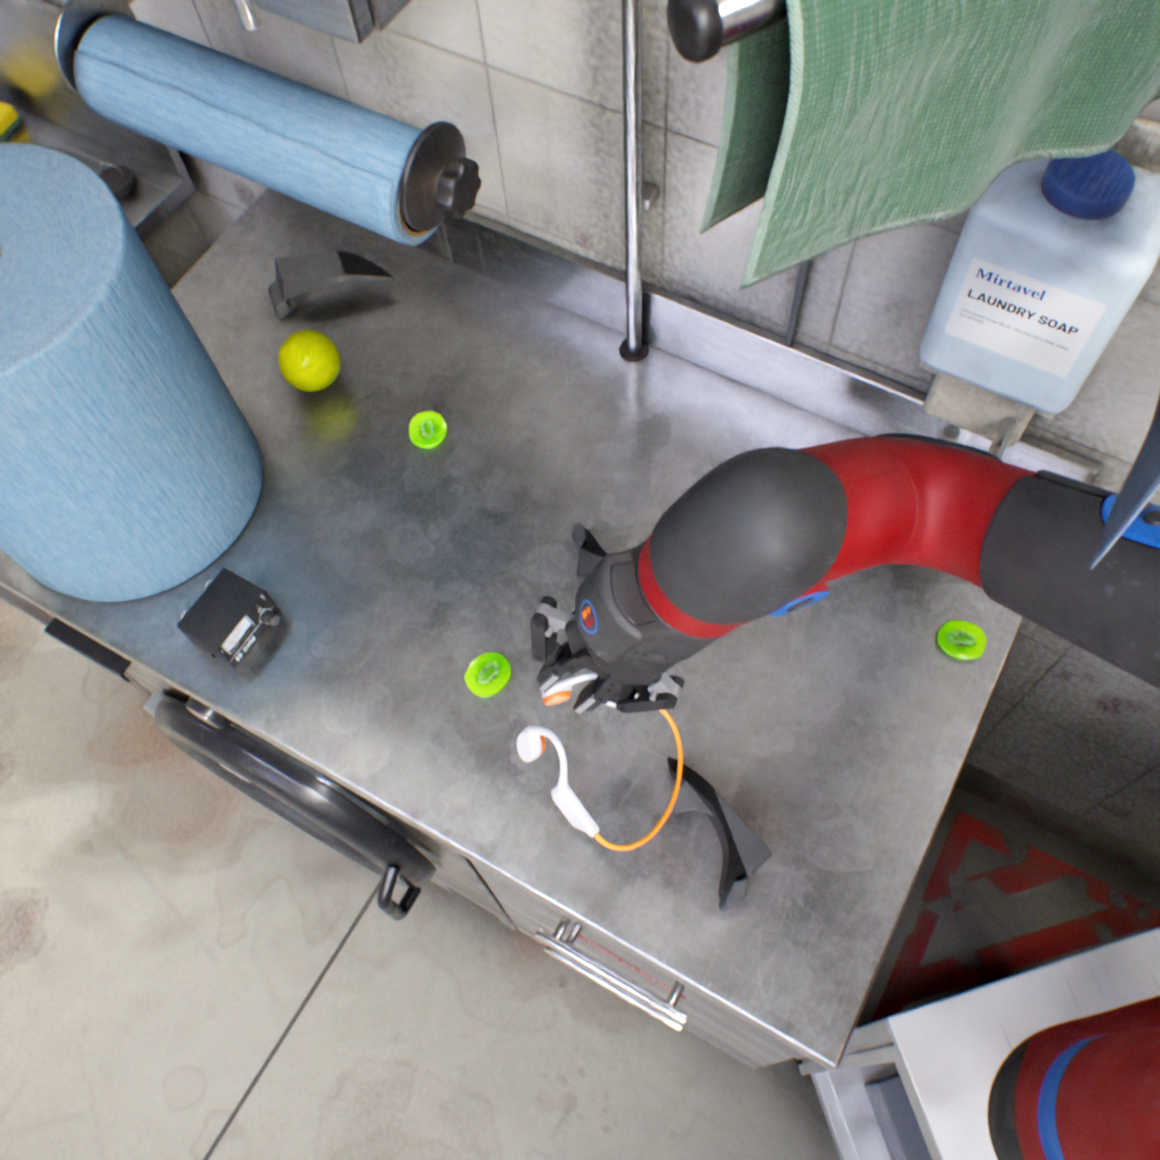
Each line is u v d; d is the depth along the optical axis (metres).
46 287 0.838
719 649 1.060
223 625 1.035
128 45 0.947
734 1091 1.675
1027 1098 0.645
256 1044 1.730
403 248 1.326
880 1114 1.484
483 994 1.754
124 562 1.043
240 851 1.878
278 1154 1.656
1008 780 1.761
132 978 1.784
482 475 1.166
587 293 1.220
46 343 0.808
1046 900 1.794
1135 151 0.758
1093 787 1.625
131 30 0.957
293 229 1.348
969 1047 1.023
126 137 1.441
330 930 1.810
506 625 1.080
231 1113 1.684
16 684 2.042
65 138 1.500
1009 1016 1.035
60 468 0.899
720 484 0.603
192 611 1.044
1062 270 0.746
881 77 0.397
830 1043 0.890
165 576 1.090
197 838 1.891
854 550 0.627
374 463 1.178
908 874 0.952
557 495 1.150
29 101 1.498
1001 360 0.845
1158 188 0.744
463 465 1.172
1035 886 1.804
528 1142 1.652
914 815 0.977
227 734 1.282
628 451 1.174
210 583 1.057
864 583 1.089
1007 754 1.683
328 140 0.888
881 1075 1.545
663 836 0.975
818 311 1.076
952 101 0.438
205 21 1.199
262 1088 1.700
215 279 1.313
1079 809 1.714
